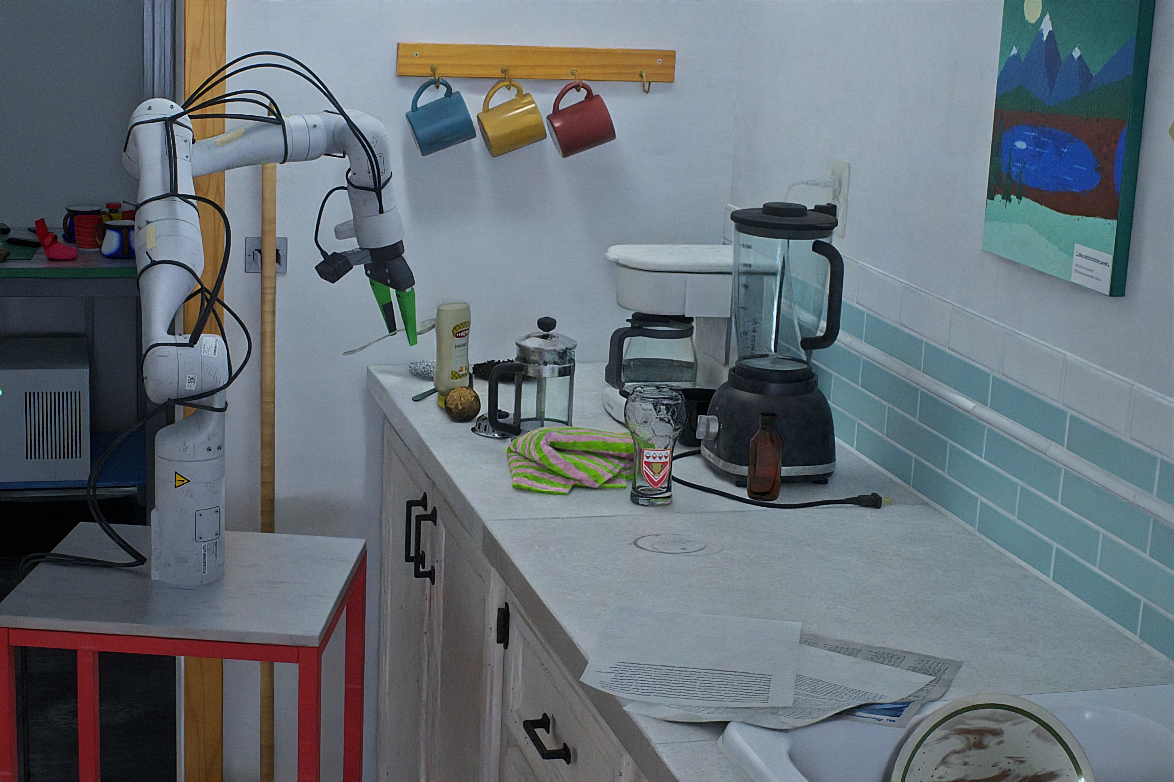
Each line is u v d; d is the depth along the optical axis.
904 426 2.817
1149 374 2.219
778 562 2.454
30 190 5.332
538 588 2.317
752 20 3.390
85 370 4.950
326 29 3.255
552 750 2.276
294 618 2.556
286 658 2.510
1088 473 2.321
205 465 2.630
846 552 2.506
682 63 3.433
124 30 5.297
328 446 3.422
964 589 2.385
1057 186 2.366
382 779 3.485
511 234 3.422
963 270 2.653
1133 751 1.965
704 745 1.897
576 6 3.359
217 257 3.277
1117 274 2.254
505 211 3.410
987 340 2.568
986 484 2.580
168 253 2.692
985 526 2.585
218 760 3.484
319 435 3.413
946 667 2.126
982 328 2.581
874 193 2.923
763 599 2.316
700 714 1.959
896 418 2.842
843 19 3.019
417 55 3.285
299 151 2.960
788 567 2.436
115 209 5.302
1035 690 2.073
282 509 3.426
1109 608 2.291
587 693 2.107
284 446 3.401
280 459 3.405
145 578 2.677
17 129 5.286
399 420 3.118
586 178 3.435
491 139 3.292
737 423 2.761
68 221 5.149
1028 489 2.474
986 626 2.260
